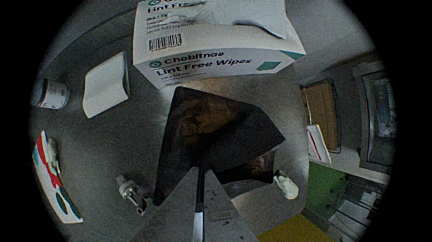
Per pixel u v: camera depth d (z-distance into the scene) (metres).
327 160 0.612
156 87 0.174
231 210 0.052
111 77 0.159
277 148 0.216
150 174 0.187
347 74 0.493
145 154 0.184
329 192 1.528
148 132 0.184
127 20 0.125
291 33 0.123
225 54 0.123
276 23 0.108
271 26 0.113
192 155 0.195
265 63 0.162
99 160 0.168
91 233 0.154
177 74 0.150
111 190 0.173
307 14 0.170
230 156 0.110
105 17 0.106
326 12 0.128
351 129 0.572
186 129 0.190
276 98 0.219
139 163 0.183
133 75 0.174
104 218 0.168
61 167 0.142
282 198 0.235
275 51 0.124
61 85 0.113
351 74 0.455
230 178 0.208
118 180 0.159
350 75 0.468
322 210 1.545
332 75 0.643
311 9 0.144
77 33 0.089
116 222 0.174
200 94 0.190
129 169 0.180
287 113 0.224
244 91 0.207
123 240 0.175
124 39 0.164
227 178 0.207
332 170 1.481
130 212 0.180
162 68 0.122
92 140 0.164
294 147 0.231
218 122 0.199
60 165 0.141
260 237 0.809
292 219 0.993
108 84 0.153
